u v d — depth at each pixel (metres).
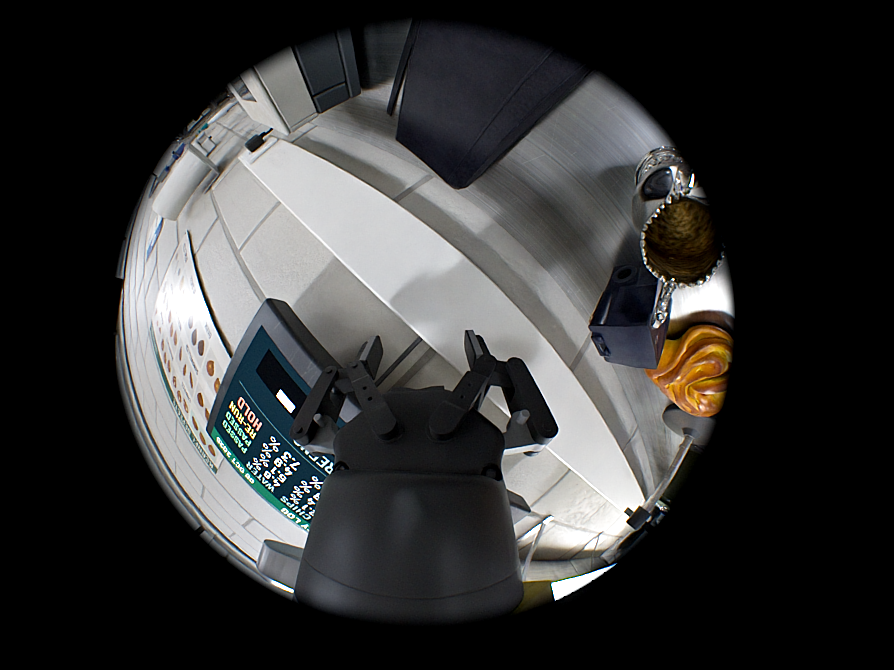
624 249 0.105
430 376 0.225
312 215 0.179
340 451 0.062
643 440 0.219
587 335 0.235
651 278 0.077
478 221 0.239
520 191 0.159
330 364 0.153
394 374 0.225
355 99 0.140
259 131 0.247
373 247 0.178
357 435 0.070
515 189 0.161
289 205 0.179
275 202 0.233
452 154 0.151
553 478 0.219
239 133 0.249
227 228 0.230
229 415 0.130
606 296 0.121
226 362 0.208
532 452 0.066
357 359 0.130
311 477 0.130
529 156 0.113
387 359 0.225
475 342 0.130
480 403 0.100
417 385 0.224
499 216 0.219
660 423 0.146
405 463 0.058
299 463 0.131
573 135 0.066
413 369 0.227
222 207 0.230
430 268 0.178
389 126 0.176
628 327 0.084
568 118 0.056
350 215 0.179
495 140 0.106
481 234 0.237
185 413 0.192
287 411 0.134
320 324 0.225
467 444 0.064
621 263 0.117
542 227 0.178
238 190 0.233
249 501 0.193
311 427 0.073
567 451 0.171
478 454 0.059
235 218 0.230
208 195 0.232
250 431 0.130
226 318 0.220
